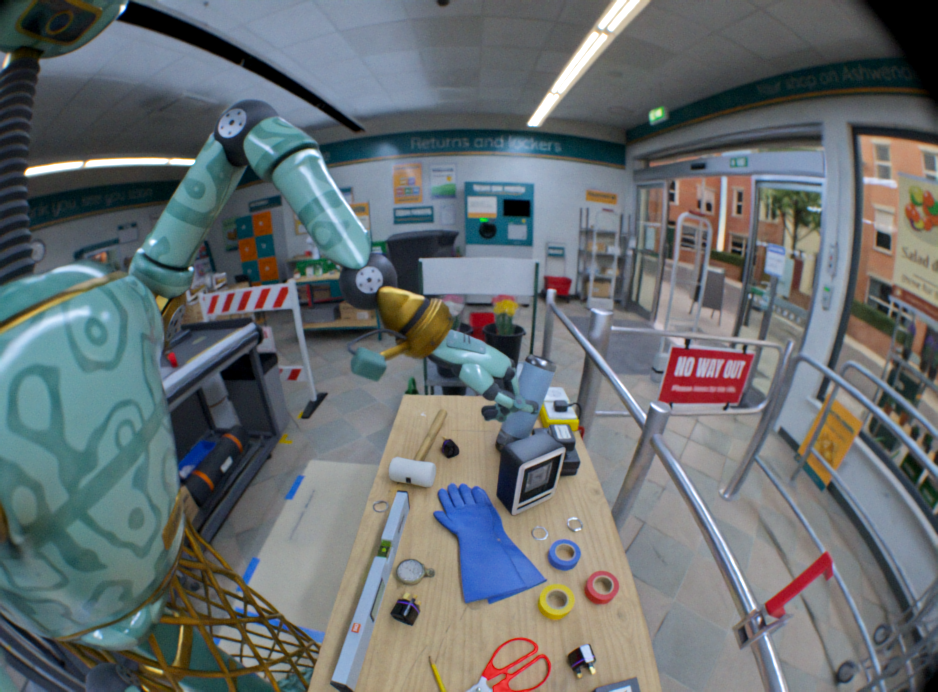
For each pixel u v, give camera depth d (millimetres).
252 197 5158
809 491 1245
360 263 278
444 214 5156
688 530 1315
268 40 1548
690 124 2386
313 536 1474
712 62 1263
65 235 2331
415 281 3627
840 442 1099
